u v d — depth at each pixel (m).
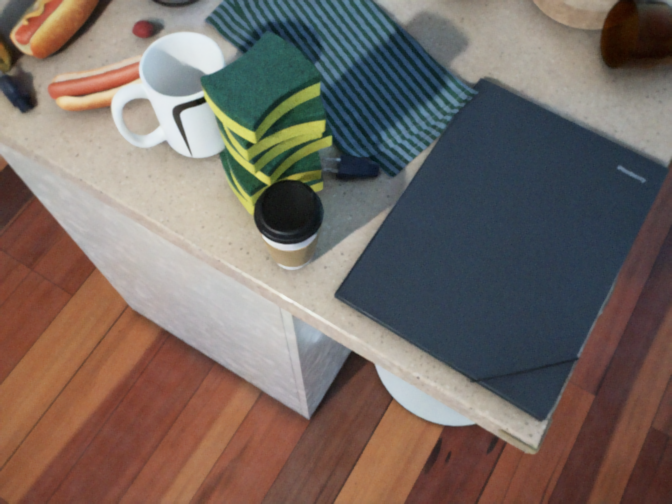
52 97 0.753
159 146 0.763
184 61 0.715
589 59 0.813
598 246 0.695
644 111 0.781
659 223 1.721
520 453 1.486
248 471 1.472
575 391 1.543
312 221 0.603
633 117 0.777
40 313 1.626
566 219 0.708
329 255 0.706
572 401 1.533
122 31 0.833
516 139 0.750
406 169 0.749
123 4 0.851
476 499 1.447
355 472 1.471
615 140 0.764
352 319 0.677
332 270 0.699
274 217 0.608
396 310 0.667
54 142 0.766
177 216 0.726
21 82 0.801
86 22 0.839
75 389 1.549
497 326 0.660
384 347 0.665
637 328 1.605
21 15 0.844
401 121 0.773
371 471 1.472
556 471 1.470
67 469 1.475
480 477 1.466
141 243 0.946
